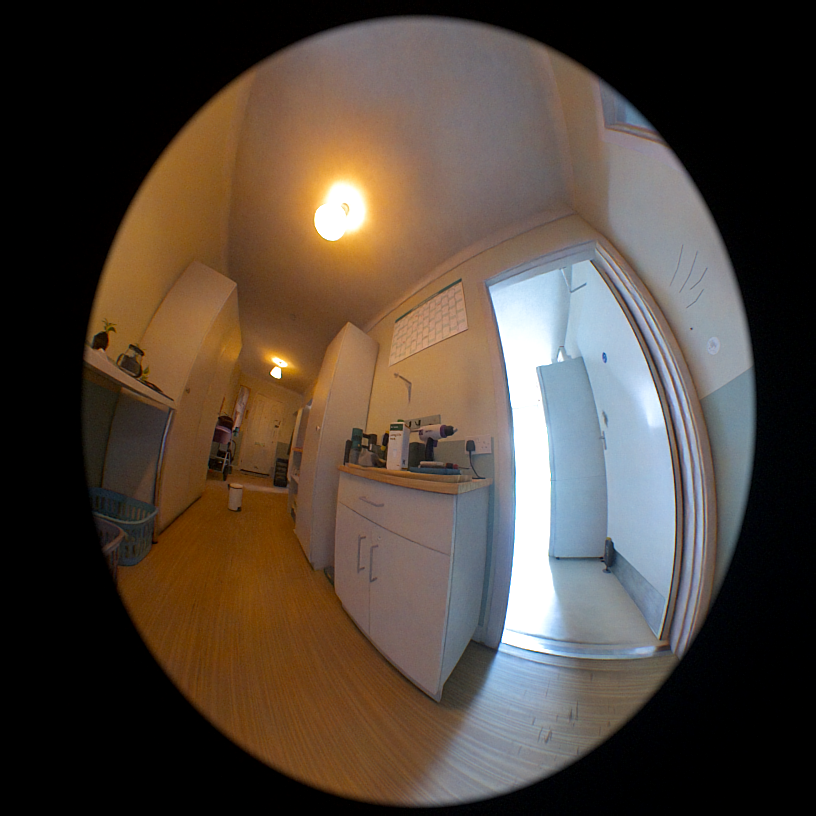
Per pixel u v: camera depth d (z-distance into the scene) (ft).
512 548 1.914
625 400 1.924
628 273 1.144
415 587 1.258
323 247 3.725
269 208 2.178
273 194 1.910
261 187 1.608
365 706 0.556
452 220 3.169
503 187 2.162
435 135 1.438
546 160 1.282
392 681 0.915
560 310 4.853
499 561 1.837
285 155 1.237
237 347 4.671
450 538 1.219
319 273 4.535
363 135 1.371
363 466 2.219
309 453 4.104
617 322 1.744
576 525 3.191
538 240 2.529
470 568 1.470
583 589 1.778
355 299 5.751
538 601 2.026
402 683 0.901
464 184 2.316
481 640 1.502
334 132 1.182
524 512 9.249
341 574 2.051
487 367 2.859
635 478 1.566
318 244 3.602
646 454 1.300
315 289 5.113
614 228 1.060
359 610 1.604
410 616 1.171
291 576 2.351
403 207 2.945
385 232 3.555
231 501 3.687
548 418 4.632
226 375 4.305
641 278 0.967
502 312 5.751
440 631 0.952
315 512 3.274
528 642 1.227
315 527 3.182
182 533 1.267
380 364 5.422
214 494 3.865
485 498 2.069
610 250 1.347
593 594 1.509
